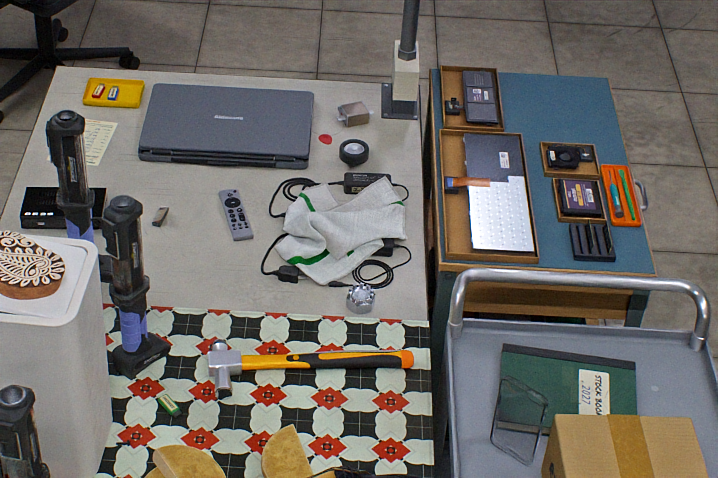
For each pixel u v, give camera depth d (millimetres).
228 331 2118
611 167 2423
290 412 1985
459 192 2350
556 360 2012
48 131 1992
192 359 2065
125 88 2659
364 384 2037
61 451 1813
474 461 1875
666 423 1777
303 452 1885
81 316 1675
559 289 2239
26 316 1638
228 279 2219
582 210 2299
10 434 1531
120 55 3998
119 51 3990
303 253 2228
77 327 1660
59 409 1746
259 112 2561
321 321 2145
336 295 2198
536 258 2197
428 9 4420
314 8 4396
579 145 2469
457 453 1884
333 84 2706
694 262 3433
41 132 2532
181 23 4286
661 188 3681
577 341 2077
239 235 2295
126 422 1957
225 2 4405
